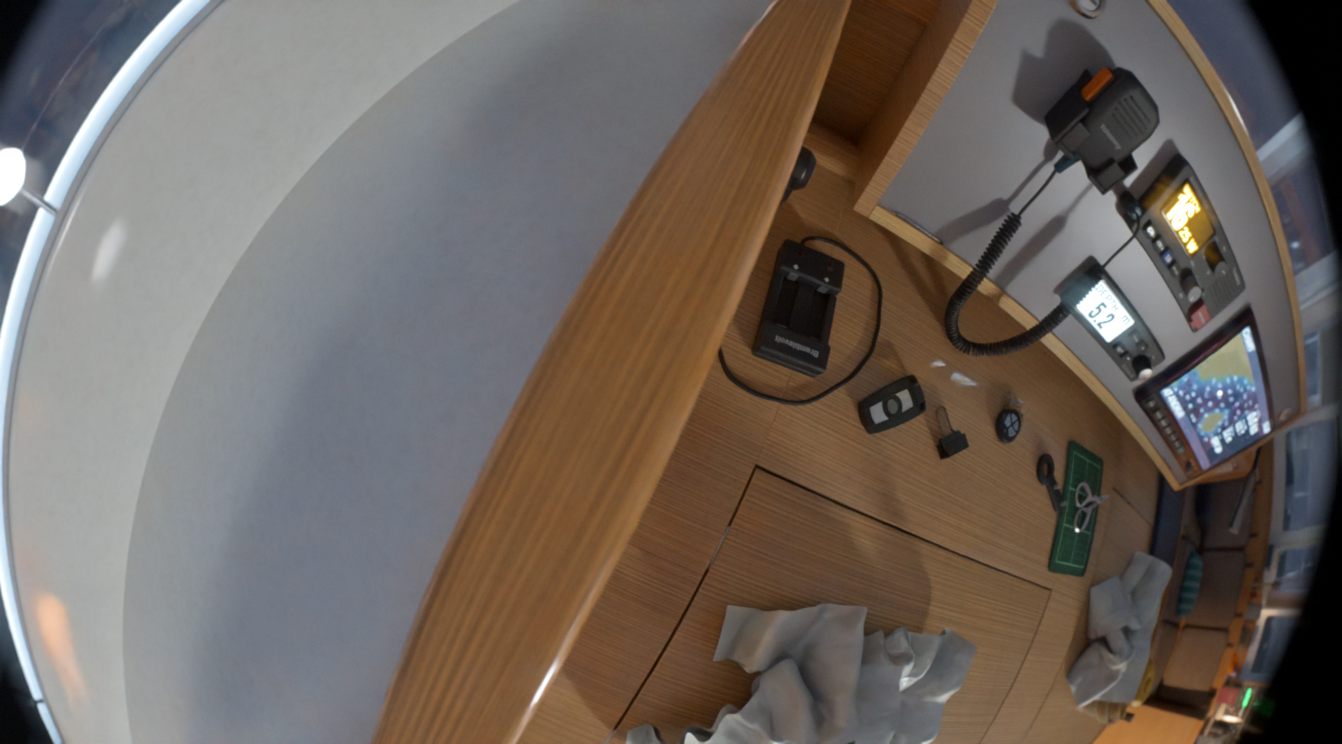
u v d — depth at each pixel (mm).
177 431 121
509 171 155
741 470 326
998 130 202
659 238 117
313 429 127
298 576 111
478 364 135
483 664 86
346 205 153
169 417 123
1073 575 280
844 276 372
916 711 241
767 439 332
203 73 68
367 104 168
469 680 84
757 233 119
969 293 294
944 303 369
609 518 98
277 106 118
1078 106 124
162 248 94
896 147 265
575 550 96
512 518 97
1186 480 223
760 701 239
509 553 95
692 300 112
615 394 106
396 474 124
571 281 142
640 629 291
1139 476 310
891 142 269
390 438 127
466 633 88
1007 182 229
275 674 96
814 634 284
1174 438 212
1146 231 139
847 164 385
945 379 348
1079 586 276
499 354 136
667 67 174
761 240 120
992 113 195
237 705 84
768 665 268
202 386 129
